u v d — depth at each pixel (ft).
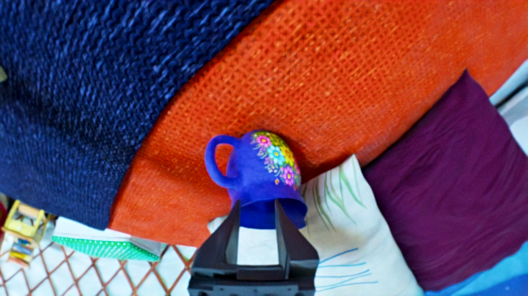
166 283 4.787
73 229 3.631
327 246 0.937
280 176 0.700
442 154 0.835
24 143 0.682
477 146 0.716
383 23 0.594
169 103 0.744
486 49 0.655
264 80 0.735
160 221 1.683
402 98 0.883
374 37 0.635
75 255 4.999
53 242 4.821
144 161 1.002
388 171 1.066
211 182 1.218
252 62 0.671
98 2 0.390
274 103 0.825
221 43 0.569
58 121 0.653
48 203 1.184
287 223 0.492
